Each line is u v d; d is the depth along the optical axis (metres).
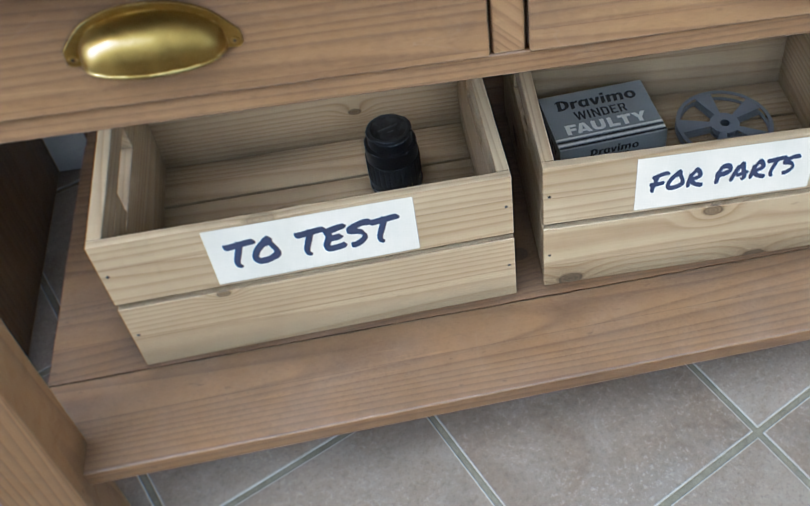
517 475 1.135
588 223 1.053
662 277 1.127
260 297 0.996
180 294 0.971
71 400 0.994
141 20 0.575
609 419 1.189
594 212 1.040
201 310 0.986
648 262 1.123
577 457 1.153
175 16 0.581
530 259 1.140
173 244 0.911
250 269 0.962
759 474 1.145
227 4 0.592
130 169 1.044
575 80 1.284
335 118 1.226
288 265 0.972
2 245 1.203
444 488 1.121
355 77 0.661
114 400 0.995
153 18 0.576
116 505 1.017
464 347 1.052
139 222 1.039
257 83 0.639
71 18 0.573
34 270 1.291
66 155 1.428
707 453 1.162
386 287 1.037
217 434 0.972
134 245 0.899
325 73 0.646
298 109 1.200
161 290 0.951
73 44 0.583
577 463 1.148
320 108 1.208
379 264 1.008
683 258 1.132
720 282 1.124
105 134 0.990
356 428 0.997
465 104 1.174
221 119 1.180
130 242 0.895
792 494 1.129
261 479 1.122
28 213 1.302
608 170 0.997
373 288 1.033
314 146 1.244
